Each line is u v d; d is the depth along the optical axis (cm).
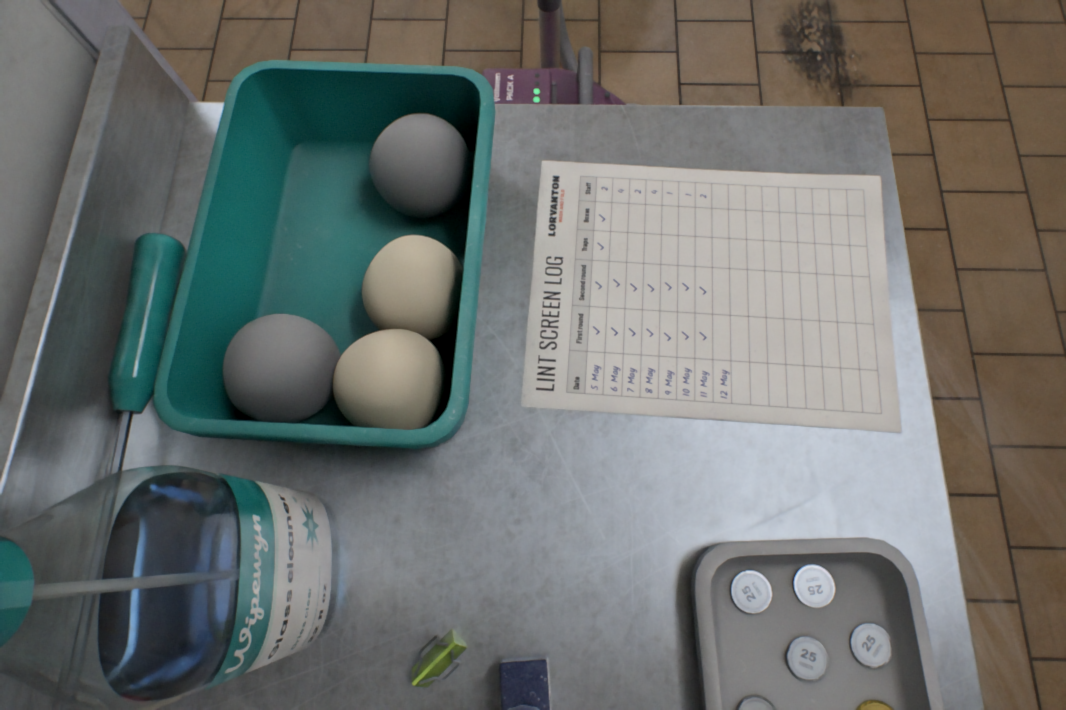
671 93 156.2
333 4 166.2
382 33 163.1
